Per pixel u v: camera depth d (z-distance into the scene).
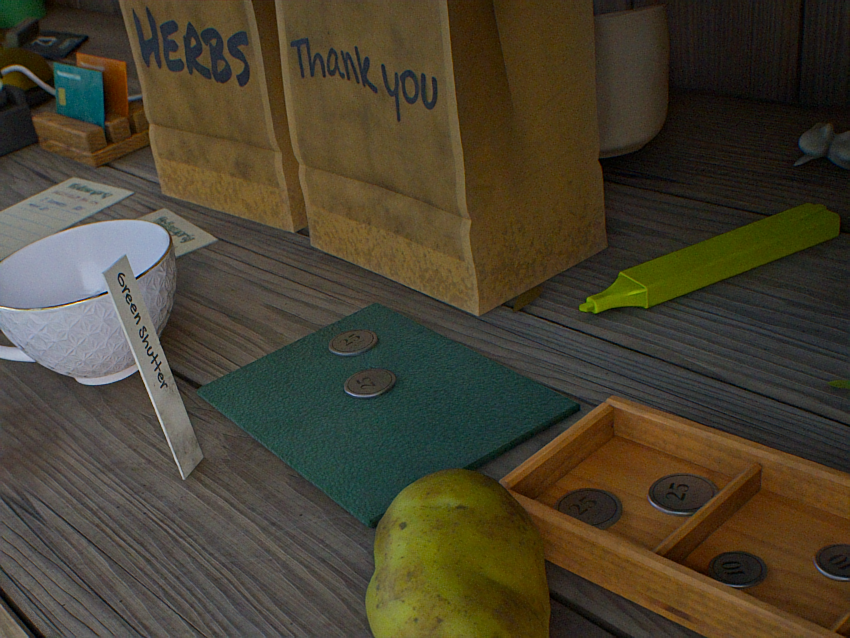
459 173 0.515
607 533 0.368
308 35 0.575
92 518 0.478
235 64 0.650
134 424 0.536
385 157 0.561
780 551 0.367
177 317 0.621
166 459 0.504
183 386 0.556
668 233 0.581
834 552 0.359
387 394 0.501
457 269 0.549
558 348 0.510
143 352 0.459
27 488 0.509
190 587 0.426
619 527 0.393
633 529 0.391
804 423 0.428
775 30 0.680
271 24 0.629
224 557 0.437
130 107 0.888
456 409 0.480
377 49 0.527
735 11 0.695
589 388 0.479
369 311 0.570
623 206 0.619
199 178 0.743
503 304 0.562
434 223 0.549
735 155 0.641
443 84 0.495
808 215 0.541
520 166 0.536
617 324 0.518
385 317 0.561
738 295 0.516
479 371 0.501
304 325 0.581
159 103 0.738
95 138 0.861
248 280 0.641
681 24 0.730
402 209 0.570
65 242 0.600
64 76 0.903
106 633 0.415
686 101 0.725
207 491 0.477
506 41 0.513
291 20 0.582
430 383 0.501
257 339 0.580
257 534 0.445
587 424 0.421
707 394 0.457
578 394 0.477
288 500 0.459
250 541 0.442
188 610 0.415
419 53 0.502
